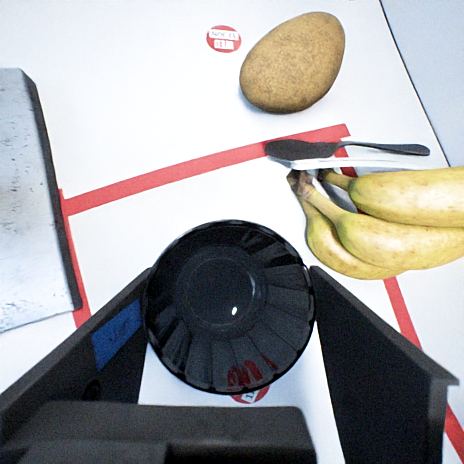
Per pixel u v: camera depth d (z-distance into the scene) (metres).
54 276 0.155
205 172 0.194
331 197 0.202
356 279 0.194
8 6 0.198
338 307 0.078
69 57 0.198
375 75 0.229
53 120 0.188
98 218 0.180
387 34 0.239
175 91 0.203
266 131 0.205
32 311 0.150
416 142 0.222
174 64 0.207
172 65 0.207
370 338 0.057
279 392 0.175
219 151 0.198
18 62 0.192
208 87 0.207
